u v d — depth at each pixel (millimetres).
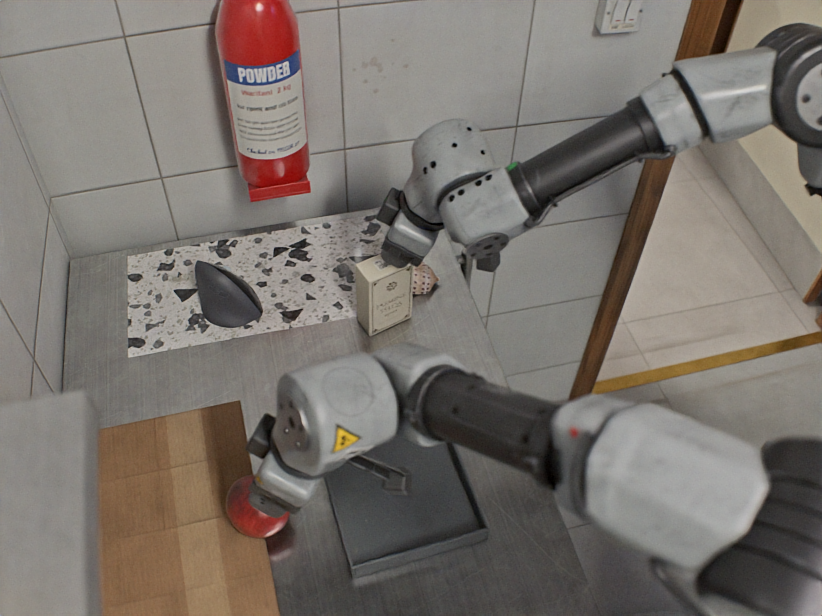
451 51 1109
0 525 354
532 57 1151
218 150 1141
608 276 1635
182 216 1221
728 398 2105
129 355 1049
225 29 895
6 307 847
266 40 896
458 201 775
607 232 1520
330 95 1117
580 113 1262
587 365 1886
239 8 874
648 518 404
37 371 923
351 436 587
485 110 1210
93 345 1061
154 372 1032
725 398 2105
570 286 1628
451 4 1047
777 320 2303
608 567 1776
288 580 844
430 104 1175
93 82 998
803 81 647
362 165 1236
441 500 910
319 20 1018
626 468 413
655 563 414
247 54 905
